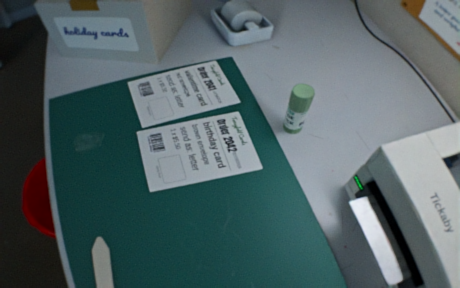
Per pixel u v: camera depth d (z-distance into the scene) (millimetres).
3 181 1242
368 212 346
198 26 600
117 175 442
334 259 381
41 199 1157
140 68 544
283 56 555
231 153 458
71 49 543
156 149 462
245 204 421
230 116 488
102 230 403
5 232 1126
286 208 417
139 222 409
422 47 516
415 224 293
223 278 372
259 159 453
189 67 540
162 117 489
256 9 573
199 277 373
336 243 393
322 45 572
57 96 519
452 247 264
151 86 520
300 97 391
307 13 624
